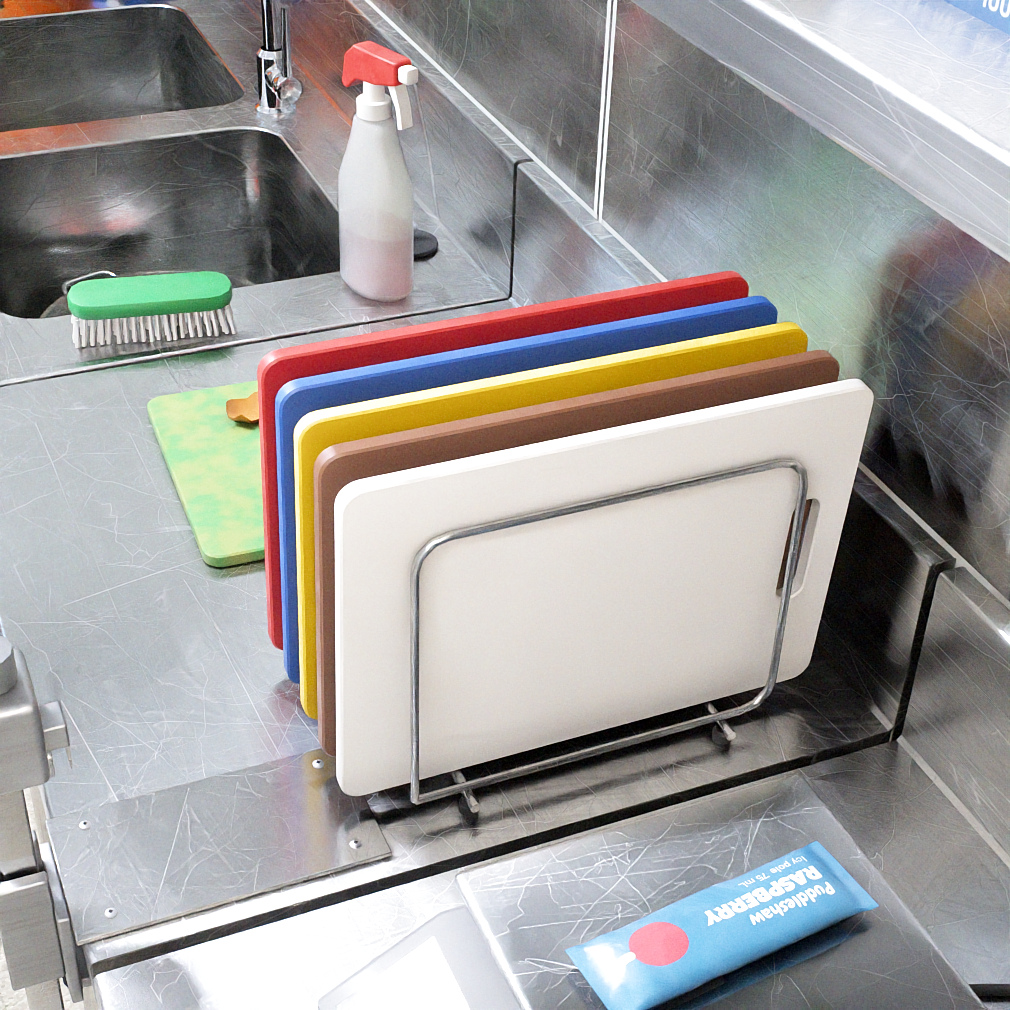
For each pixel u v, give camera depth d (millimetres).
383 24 1954
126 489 1413
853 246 1155
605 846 956
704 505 1057
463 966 911
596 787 1136
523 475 979
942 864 1087
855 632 1214
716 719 1167
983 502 1076
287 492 1073
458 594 1018
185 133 2072
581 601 1067
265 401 1072
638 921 890
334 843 1080
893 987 879
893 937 907
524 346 1078
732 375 1055
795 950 898
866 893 920
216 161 2106
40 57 2447
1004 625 1055
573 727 1143
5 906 1011
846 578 1210
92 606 1281
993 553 1077
